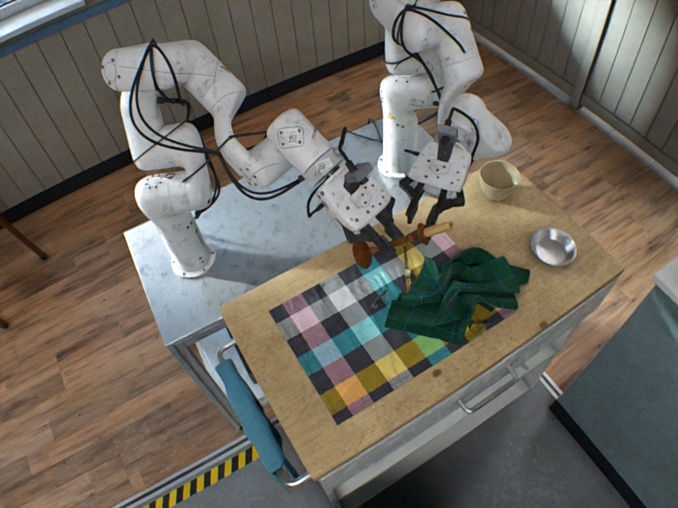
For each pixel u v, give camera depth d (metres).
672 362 1.119
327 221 1.400
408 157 1.426
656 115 2.296
